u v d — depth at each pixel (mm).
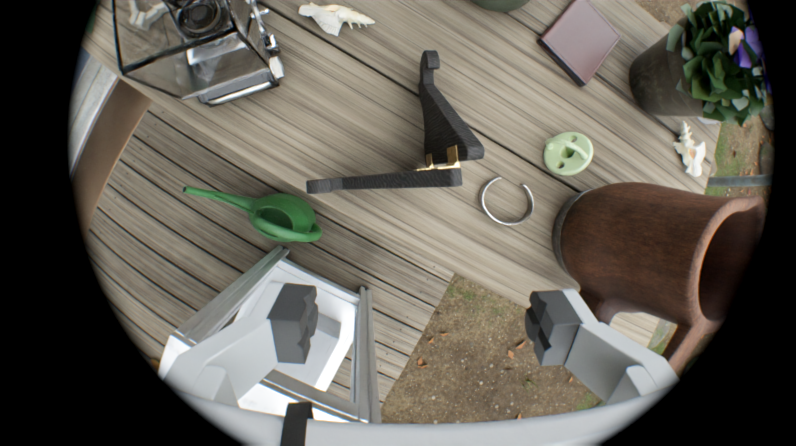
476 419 1382
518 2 337
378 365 1016
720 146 1873
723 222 230
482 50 358
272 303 83
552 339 84
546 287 339
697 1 2000
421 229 321
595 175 366
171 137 979
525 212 344
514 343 1462
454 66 349
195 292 937
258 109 305
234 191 1000
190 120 292
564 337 84
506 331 1463
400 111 332
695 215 198
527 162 353
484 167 342
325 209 1048
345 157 316
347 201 311
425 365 1363
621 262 239
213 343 66
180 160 977
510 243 337
